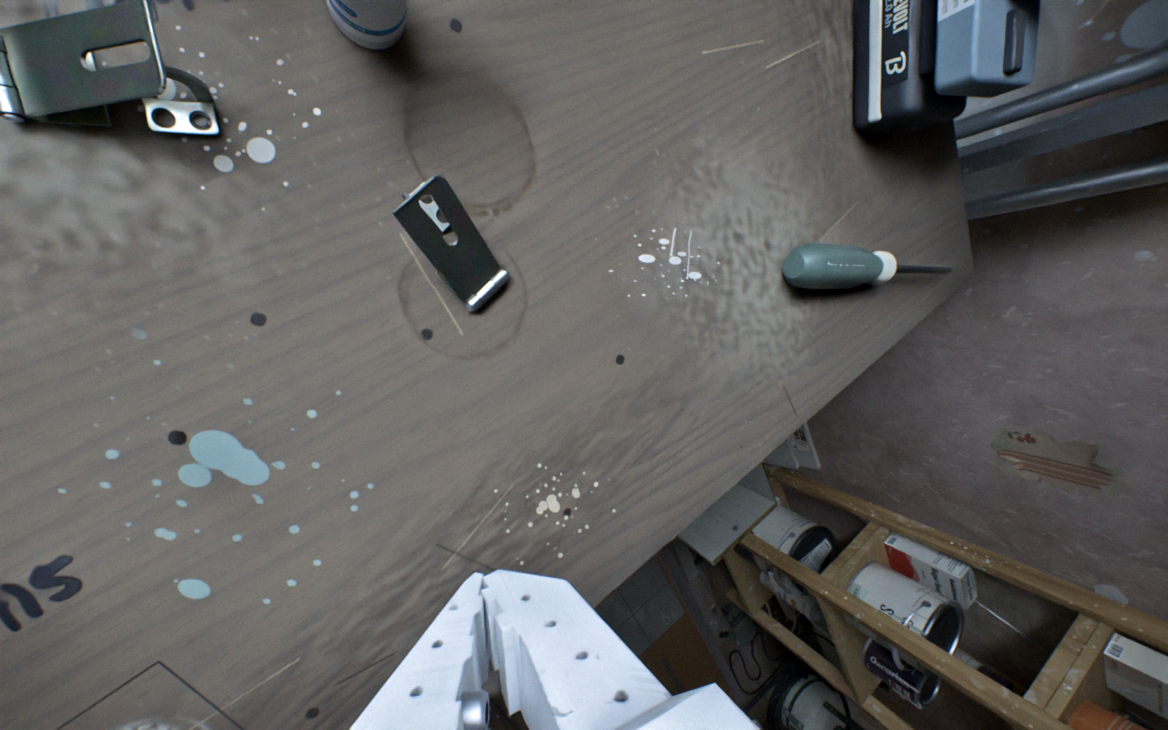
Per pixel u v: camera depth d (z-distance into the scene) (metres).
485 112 0.212
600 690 0.064
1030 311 0.614
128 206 0.164
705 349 0.292
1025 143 0.431
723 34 0.262
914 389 0.826
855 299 0.349
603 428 0.267
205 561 0.190
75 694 0.178
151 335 0.172
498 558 0.250
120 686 0.184
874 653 1.040
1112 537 0.686
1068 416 0.645
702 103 0.263
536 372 0.243
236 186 0.177
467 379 0.227
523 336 0.237
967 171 0.474
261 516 0.197
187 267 0.174
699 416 0.298
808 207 0.313
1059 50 0.468
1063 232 0.543
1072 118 0.413
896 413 0.889
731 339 0.300
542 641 0.075
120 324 0.168
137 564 0.181
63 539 0.170
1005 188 0.565
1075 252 0.544
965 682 0.723
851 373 0.361
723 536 1.101
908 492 0.977
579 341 0.251
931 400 0.810
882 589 0.944
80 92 0.141
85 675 0.179
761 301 0.307
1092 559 0.729
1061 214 0.535
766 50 0.277
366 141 0.193
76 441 0.167
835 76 0.305
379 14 0.165
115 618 0.180
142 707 0.189
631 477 0.281
